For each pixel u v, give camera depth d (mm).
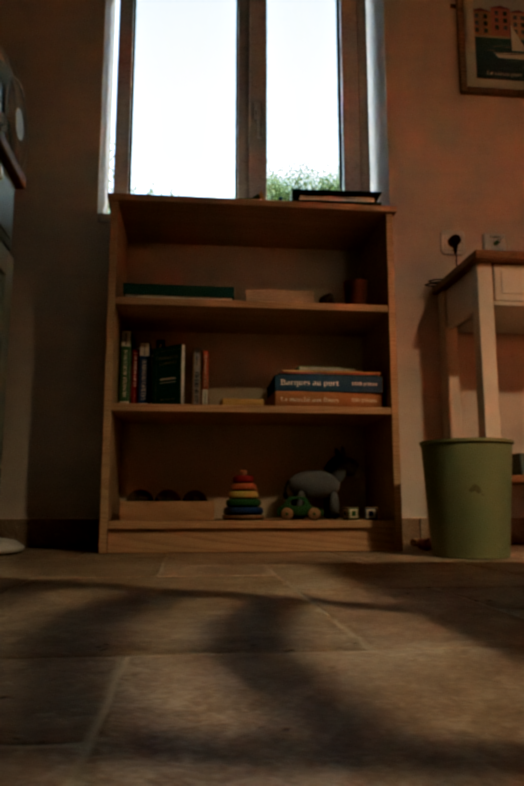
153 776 311
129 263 2122
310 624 705
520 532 2135
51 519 1990
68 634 652
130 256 2126
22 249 2115
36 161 2163
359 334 2134
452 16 2410
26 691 453
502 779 308
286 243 2145
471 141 2342
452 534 1551
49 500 2008
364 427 2120
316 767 322
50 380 2062
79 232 2143
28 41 2223
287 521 1766
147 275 2123
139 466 2030
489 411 1857
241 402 1825
